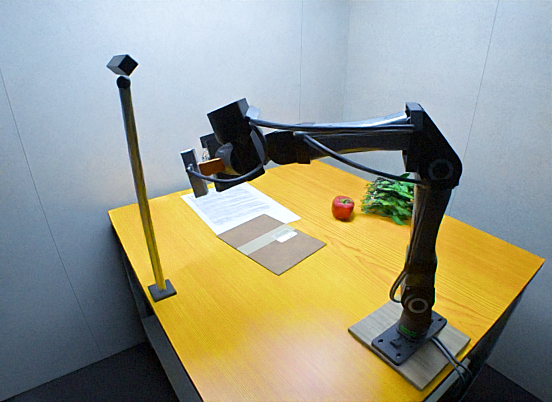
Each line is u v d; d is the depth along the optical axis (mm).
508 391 1276
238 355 632
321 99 1648
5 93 878
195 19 1129
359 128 398
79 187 1132
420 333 608
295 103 1562
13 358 1206
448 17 1147
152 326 1391
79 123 1047
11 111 907
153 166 1277
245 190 1351
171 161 1314
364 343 643
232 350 643
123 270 1375
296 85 1522
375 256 929
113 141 1143
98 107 1064
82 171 1117
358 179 1456
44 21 863
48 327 1255
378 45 1453
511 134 1093
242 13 1221
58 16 879
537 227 1098
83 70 986
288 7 1323
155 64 1118
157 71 1133
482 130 1180
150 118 1191
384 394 543
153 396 1324
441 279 825
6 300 1110
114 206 1243
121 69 496
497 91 1089
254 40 1302
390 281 827
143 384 1376
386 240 1004
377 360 611
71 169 1090
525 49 969
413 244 515
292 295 791
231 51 1266
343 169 1907
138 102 1140
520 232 1157
